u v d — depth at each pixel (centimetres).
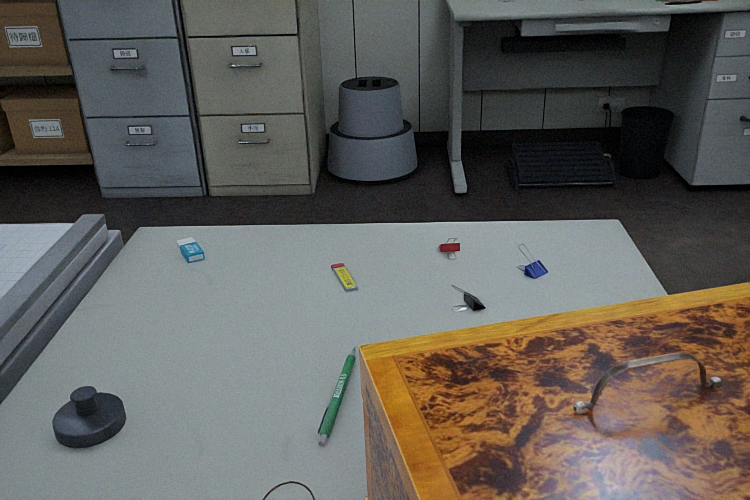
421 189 312.9
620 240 94.6
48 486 58.6
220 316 81.0
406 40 340.5
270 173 306.8
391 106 314.3
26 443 63.3
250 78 288.8
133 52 285.6
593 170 308.5
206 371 71.8
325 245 96.2
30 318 80.7
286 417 65.1
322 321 79.3
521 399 42.7
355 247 95.4
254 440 62.5
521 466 37.9
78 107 323.0
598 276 86.3
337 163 322.8
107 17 280.2
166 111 296.1
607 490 36.2
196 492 57.4
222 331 78.2
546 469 37.6
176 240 99.1
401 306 81.6
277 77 288.2
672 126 317.7
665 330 48.7
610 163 310.9
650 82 331.7
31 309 80.9
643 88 347.0
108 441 63.1
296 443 62.0
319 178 328.9
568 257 90.9
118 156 305.7
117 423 63.8
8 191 326.4
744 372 44.4
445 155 351.1
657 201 292.7
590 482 36.7
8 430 65.0
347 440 62.1
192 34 281.8
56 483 58.9
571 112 353.3
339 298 83.7
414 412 42.0
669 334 48.2
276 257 93.5
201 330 78.5
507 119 355.9
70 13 280.0
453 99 315.6
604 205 291.0
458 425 40.8
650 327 49.0
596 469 37.5
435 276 87.6
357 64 346.3
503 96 350.8
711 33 277.3
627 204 291.1
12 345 77.0
